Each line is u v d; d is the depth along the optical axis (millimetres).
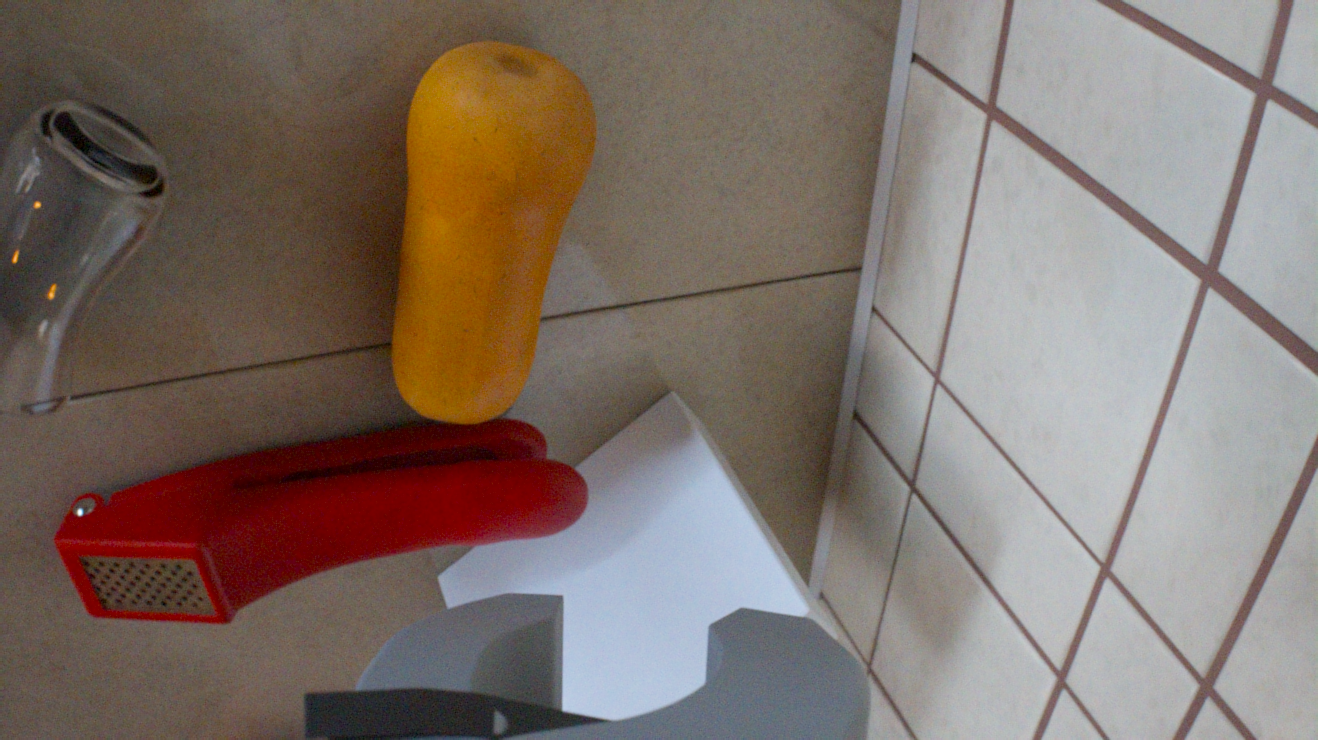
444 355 387
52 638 440
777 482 544
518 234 363
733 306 479
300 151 376
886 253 483
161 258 376
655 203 439
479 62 346
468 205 352
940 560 479
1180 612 345
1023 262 397
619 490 472
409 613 505
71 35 325
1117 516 369
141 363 393
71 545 389
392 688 169
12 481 397
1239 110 293
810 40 425
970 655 467
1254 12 281
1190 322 327
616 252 444
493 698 168
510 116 339
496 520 421
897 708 537
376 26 363
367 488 414
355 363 427
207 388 409
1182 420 334
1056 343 387
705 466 455
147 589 400
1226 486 320
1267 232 291
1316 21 262
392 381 438
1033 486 414
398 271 414
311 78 364
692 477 456
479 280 370
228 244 383
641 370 479
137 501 406
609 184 427
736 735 161
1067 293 377
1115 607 375
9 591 420
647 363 478
